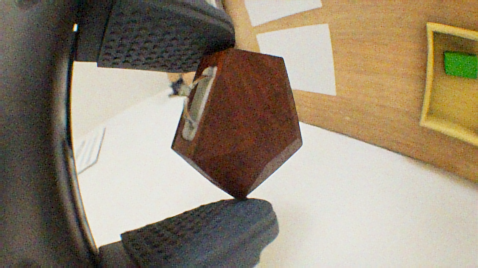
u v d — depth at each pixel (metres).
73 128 0.816
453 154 0.120
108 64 0.060
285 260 0.147
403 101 0.166
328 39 0.213
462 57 0.072
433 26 0.085
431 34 0.091
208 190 0.262
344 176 0.208
